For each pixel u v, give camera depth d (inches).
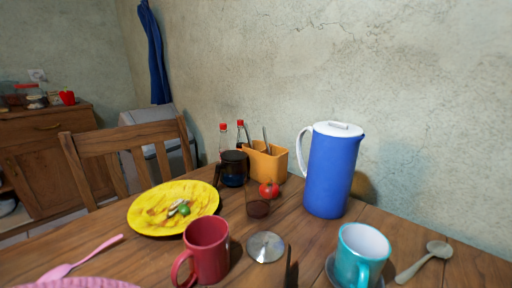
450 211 25.48
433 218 26.92
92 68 70.88
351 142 18.12
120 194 33.50
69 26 64.07
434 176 25.49
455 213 25.21
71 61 66.60
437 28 21.49
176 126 36.60
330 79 30.29
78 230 19.94
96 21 68.26
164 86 60.65
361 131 18.74
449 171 24.37
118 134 31.52
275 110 38.69
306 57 31.68
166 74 60.19
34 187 56.09
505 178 21.50
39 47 60.81
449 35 21.07
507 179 21.43
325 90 31.27
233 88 44.40
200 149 61.67
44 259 17.07
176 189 25.11
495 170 21.81
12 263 16.72
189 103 57.99
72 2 63.10
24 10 56.93
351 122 30.15
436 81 22.76
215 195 23.50
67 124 57.15
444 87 22.48
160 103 63.47
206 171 30.42
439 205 26.05
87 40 67.97
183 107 60.85
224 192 25.73
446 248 18.15
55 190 59.55
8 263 16.72
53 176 58.34
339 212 21.31
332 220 21.44
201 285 15.23
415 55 23.27
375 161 29.57
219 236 17.16
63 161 59.02
